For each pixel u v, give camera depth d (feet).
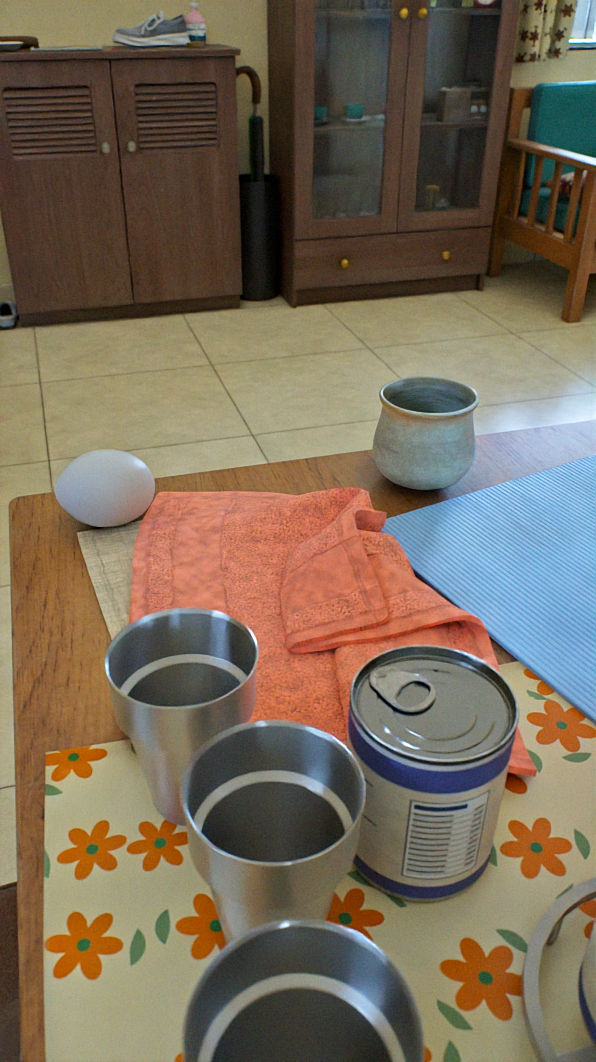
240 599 1.985
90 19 10.335
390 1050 0.937
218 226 10.910
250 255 11.646
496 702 1.275
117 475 2.168
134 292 11.071
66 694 1.748
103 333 10.909
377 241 11.473
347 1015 0.993
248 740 1.228
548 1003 1.207
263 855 1.324
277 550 2.159
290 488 2.465
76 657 1.845
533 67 12.031
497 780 1.229
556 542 2.189
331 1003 0.999
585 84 11.477
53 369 9.877
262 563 2.111
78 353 10.309
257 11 10.759
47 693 1.750
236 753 1.232
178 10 10.527
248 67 10.332
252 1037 1.008
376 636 1.806
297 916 1.126
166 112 10.063
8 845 4.368
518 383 9.447
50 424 8.620
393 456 2.353
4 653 5.637
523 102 11.636
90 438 8.344
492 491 2.414
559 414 8.751
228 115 10.250
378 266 11.665
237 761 1.241
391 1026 0.952
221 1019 0.964
